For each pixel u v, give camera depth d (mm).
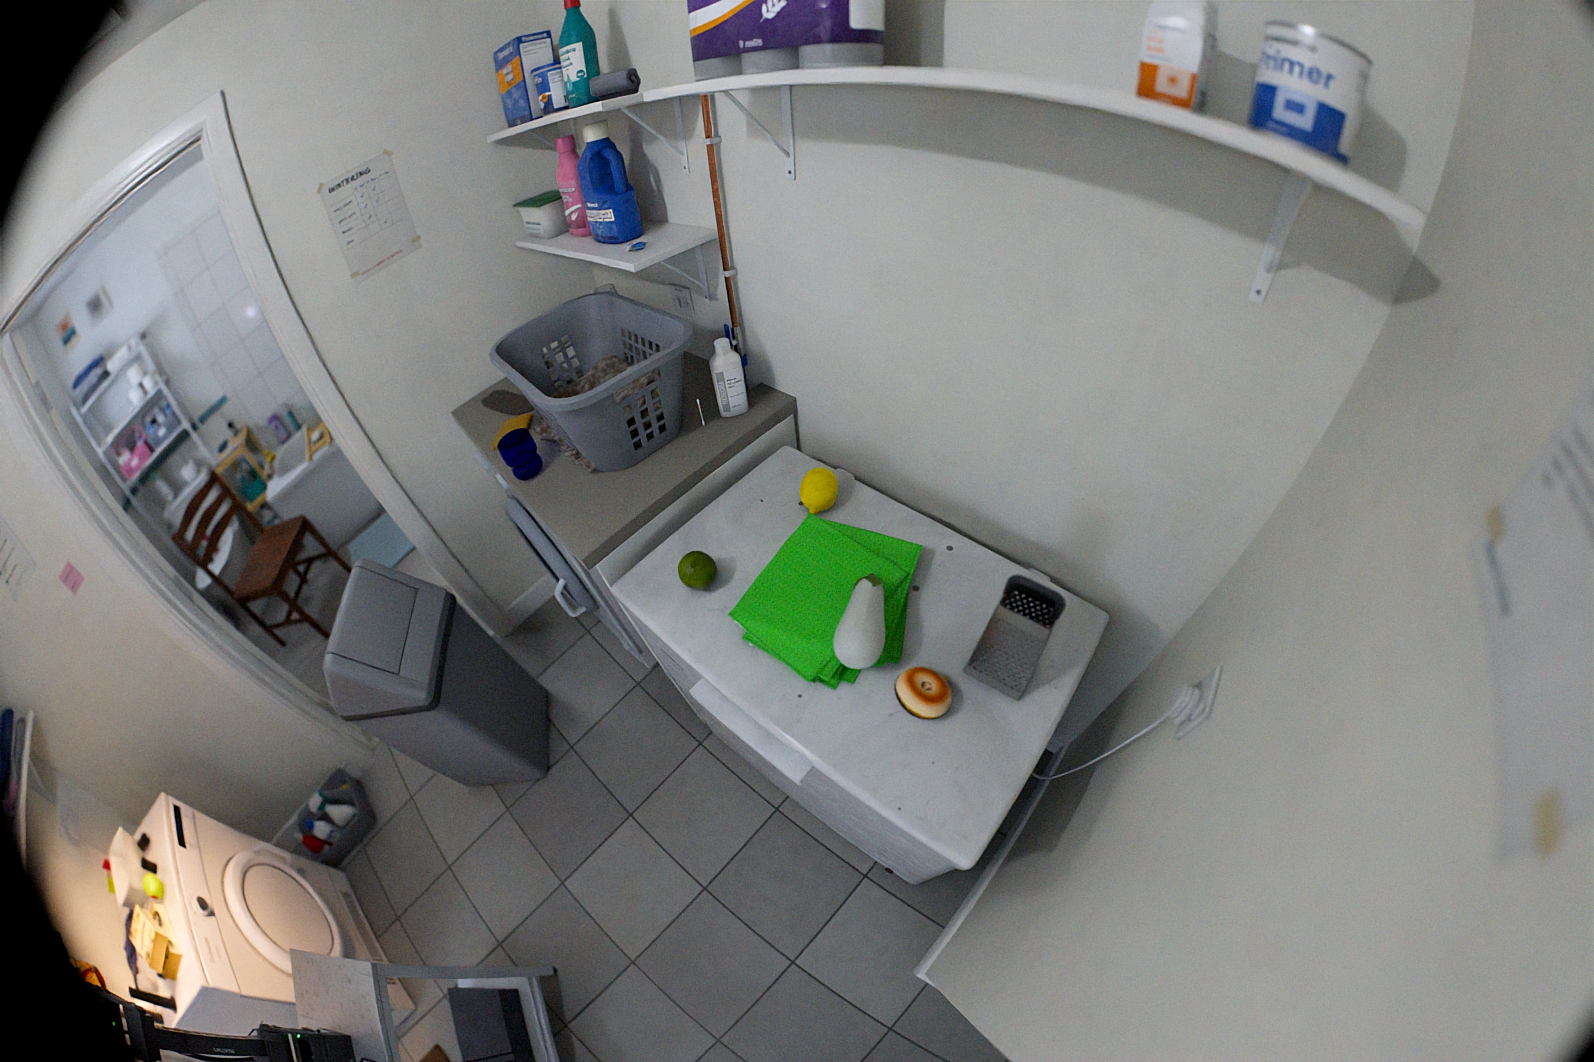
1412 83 203
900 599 862
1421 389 285
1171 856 394
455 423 1297
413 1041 662
